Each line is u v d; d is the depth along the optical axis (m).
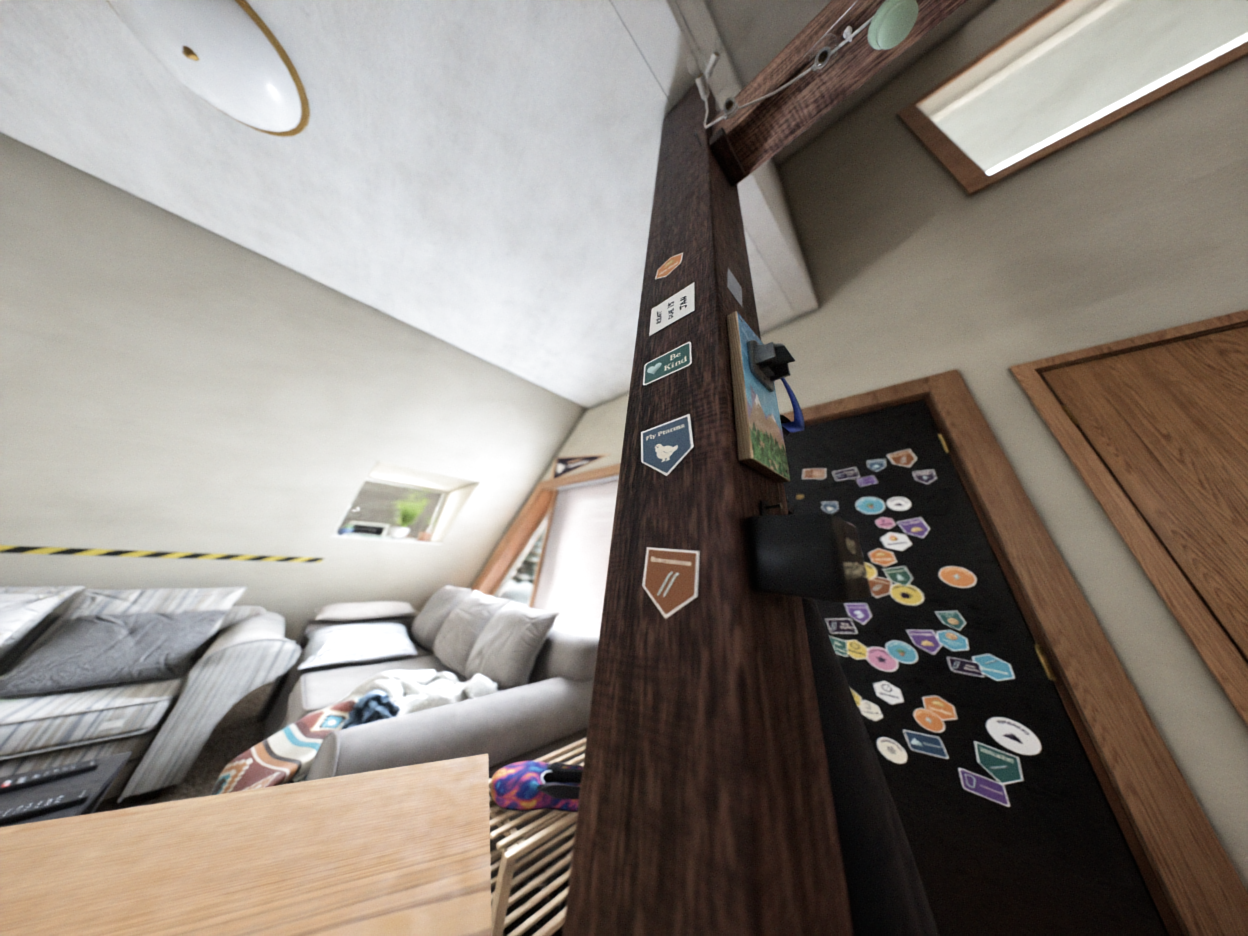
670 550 0.271
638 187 1.099
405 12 0.768
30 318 1.236
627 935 0.181
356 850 0.380
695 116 0.726
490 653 1.387
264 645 1.440
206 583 1.854
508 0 0.743
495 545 2.852
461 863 0.372
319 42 0.823
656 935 0.172
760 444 0.299
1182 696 0.610
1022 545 0.811
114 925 0.294
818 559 0.211
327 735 0.841
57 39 0.845
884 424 1.155
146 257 1.320
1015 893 0.641
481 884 0.350
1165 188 0.915
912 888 0.232
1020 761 0.697
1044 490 0.833
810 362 1.468
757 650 0.217
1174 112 0.970
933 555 0.925
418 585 2.598
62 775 0.838
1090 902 0.590
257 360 1.607
